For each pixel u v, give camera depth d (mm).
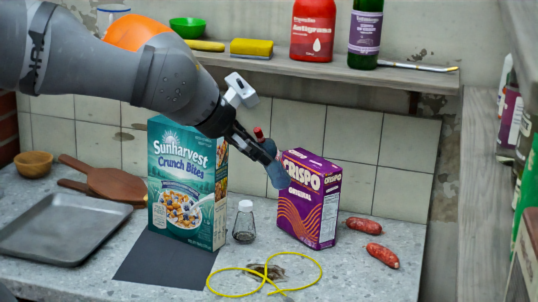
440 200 1863
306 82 1852
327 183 1661
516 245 772
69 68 1001
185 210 1687
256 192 1991
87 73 1008
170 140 1646
